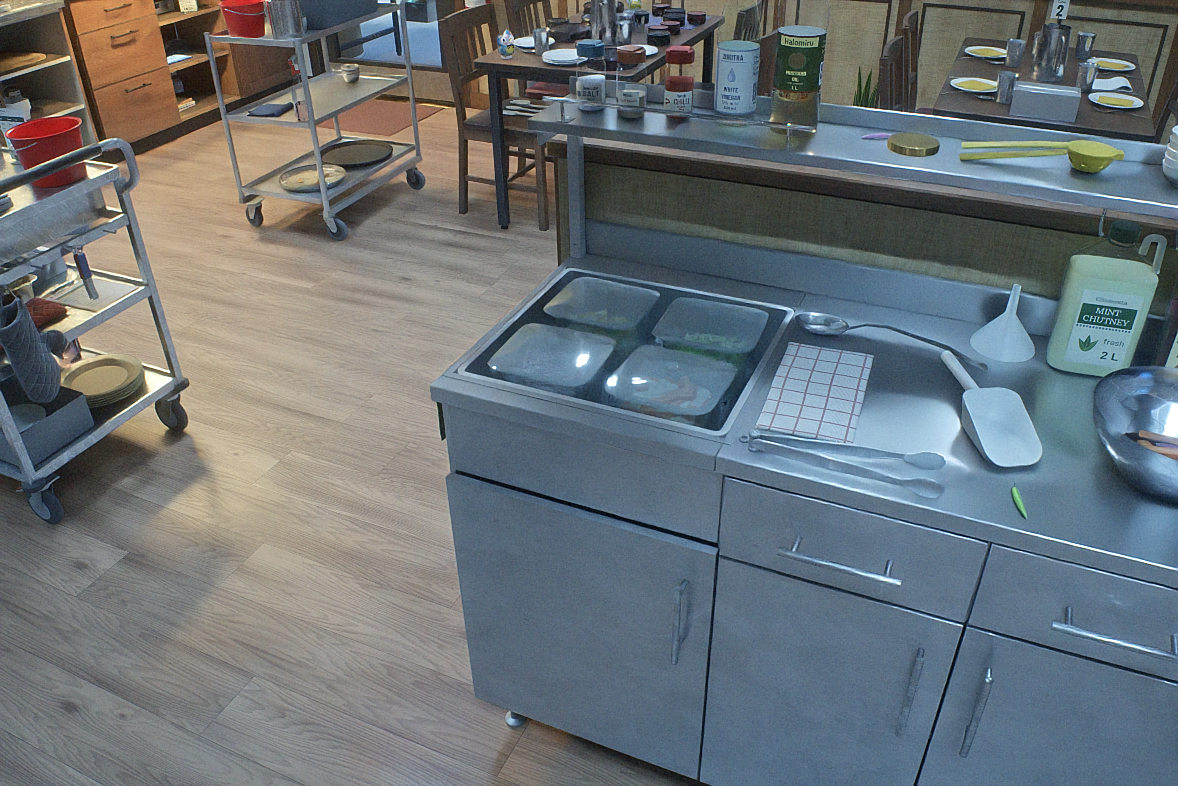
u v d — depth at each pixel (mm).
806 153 1393
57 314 2474
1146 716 1216
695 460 1315
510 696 1818
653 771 1863
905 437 1324
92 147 2273
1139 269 1391
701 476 1354
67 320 2473
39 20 4566
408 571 2358
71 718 1981
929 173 1329
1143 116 3014
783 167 1629
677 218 1750
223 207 4466
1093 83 3244
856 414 1371
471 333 3378
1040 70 3378
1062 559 1148
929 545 1224
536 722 1968
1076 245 1472
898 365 1487
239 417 2951
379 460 2750
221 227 4258
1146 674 1188
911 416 1367
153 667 2101
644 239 1787
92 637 2178
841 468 1246
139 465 2746
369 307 3562
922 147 1372
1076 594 1167
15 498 2622
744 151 1430
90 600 2281
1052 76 3368
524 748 1914
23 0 4519
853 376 1458
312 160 4440
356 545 2442
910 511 1207
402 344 3321
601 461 1422
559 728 1805
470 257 3922
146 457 2780
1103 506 1188
